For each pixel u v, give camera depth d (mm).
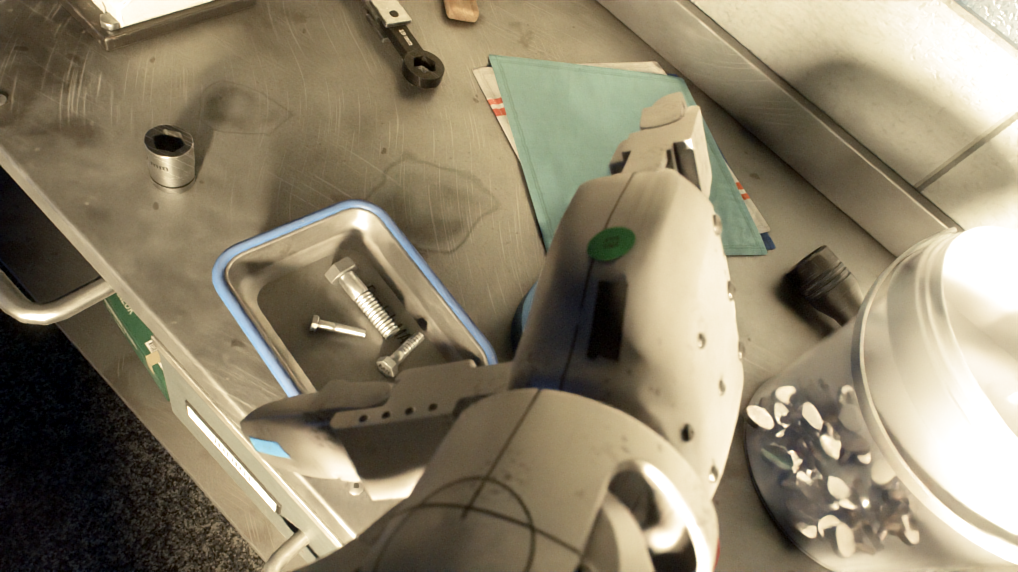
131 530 1093
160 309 396
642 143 203
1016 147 583
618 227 153
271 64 528
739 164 674
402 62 581
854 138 666
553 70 644
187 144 418
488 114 584
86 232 405
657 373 133
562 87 635
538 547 96
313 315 404
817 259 570
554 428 115
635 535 102
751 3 660
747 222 624
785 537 462
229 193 453
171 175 422
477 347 416
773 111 681
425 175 522
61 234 1087
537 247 523
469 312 470
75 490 1095
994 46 555
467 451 116
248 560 1128
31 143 423
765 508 469
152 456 1160
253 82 512
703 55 697
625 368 132
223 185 455
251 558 1131
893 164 656
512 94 604
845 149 655
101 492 1106
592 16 724
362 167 505
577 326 140
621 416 119
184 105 479
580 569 95
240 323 370
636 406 128
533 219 537
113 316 1028
